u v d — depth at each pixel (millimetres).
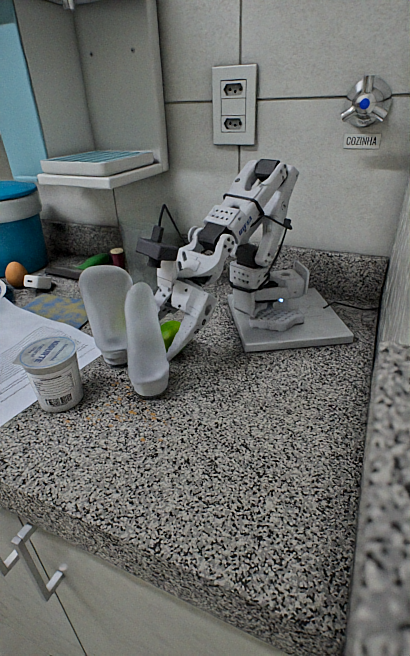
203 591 310
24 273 771
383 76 553
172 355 469
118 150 752
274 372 519
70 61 674
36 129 645
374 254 678
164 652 507
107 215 879
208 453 403
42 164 636
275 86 615
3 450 414
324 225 689
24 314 668
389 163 602
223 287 762
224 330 618
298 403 465
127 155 687
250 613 295
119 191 834
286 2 557
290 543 319
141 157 676
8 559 538
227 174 717
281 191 516
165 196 793
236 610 302
